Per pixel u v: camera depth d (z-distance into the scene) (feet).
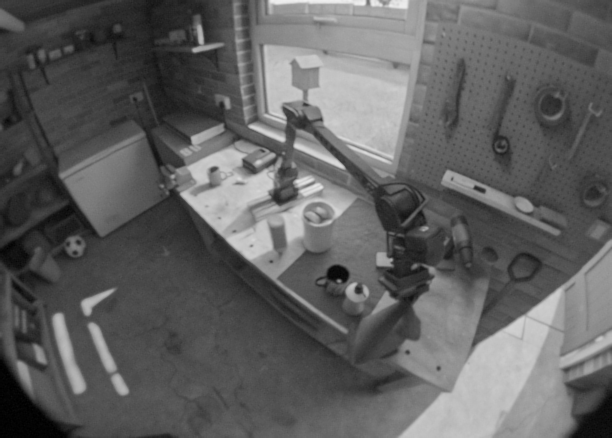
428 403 3.090
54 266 4.330
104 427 1.917
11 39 2.869
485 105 2.145
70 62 4.770
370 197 3.931
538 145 1.917
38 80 4.081
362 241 3.253
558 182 1.883
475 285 2.570
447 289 2.575
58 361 2.622
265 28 4.060
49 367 2.241
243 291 5.285
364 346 1.827
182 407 2.854
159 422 2.459
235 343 4.207
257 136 5.203
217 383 3.426
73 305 3.967
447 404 2.995
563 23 1.307
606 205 1.523
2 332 1.576
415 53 2.750
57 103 4.864
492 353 3.700
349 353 2.082
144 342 3.811
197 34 3.961
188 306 4.777
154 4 5.751
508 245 2.664
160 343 3.891
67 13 4.030
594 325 2.587
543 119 1.701
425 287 1.449
